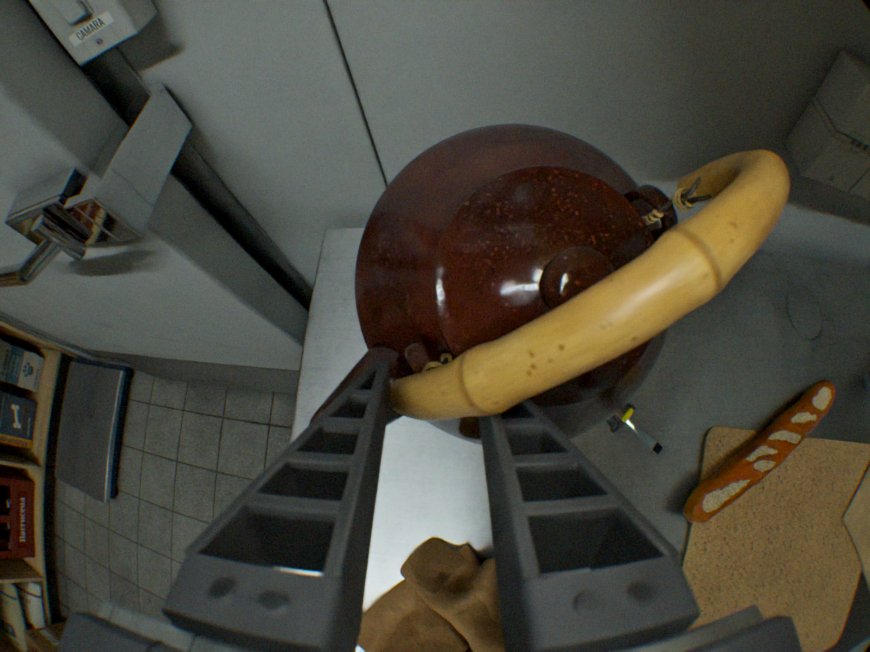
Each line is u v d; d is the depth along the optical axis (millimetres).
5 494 1090
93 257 379
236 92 271
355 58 246
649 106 252
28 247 346
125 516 1240
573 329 70
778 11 129
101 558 1183
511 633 53
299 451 82
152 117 244
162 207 333
